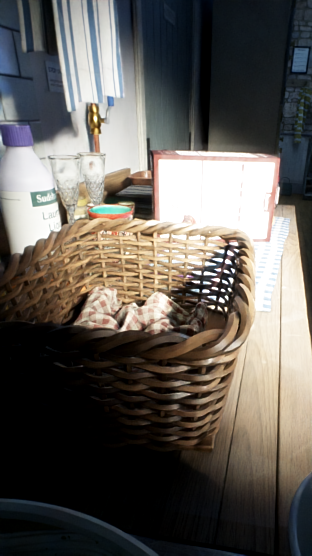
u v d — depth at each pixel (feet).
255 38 7.357
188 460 1.154
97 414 1.084
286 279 2.464
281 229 3.490
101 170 2.815
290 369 1.594
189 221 2.911
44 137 2.968
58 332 0.910
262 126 8.063
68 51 1.804
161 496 1.041
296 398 1.432
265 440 1.240
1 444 1.171
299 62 18.958
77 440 1.180
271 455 1.186
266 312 2.041
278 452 1.203
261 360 1.642
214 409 1.124
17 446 1.167
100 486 1.059
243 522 0.986
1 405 1.151
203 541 0.937
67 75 1.825
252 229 3.050
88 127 3.625
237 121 8.088
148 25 4.842
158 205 2.803
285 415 1.348
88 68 2.054
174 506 1.017
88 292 1.858
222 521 0.986
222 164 2.757
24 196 2.047
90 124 3.438
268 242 3.118
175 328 1.472
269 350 1.714
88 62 2.045
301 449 1.213
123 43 4.164
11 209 2.077
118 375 0.978
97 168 2.783
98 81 2.121
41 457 1.135
